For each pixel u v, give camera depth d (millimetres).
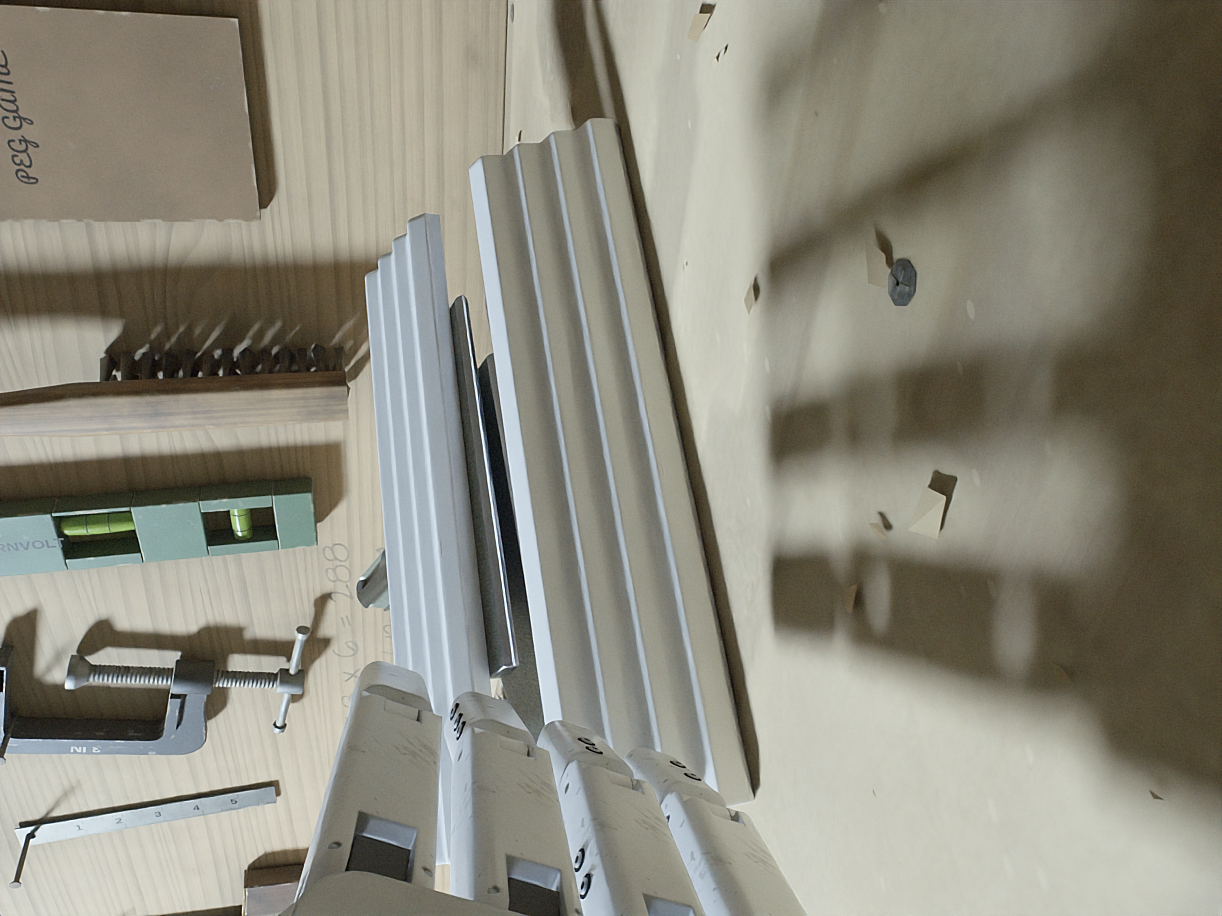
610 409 244
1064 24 109
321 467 520
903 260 143
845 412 164
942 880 146
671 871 129
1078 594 114
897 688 154
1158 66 97
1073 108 108
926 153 136
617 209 260
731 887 133
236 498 495
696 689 217
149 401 427
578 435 245
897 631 153
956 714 139
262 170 424
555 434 247
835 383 166
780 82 177
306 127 419
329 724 635
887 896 162
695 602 224
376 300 315
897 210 144
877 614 158
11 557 474
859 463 160
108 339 446
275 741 628
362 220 450
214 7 383
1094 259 107
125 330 446
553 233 265
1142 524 104
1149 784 105
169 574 530
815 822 186
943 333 135
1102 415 108
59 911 659
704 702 216
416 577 273
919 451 143
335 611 581
